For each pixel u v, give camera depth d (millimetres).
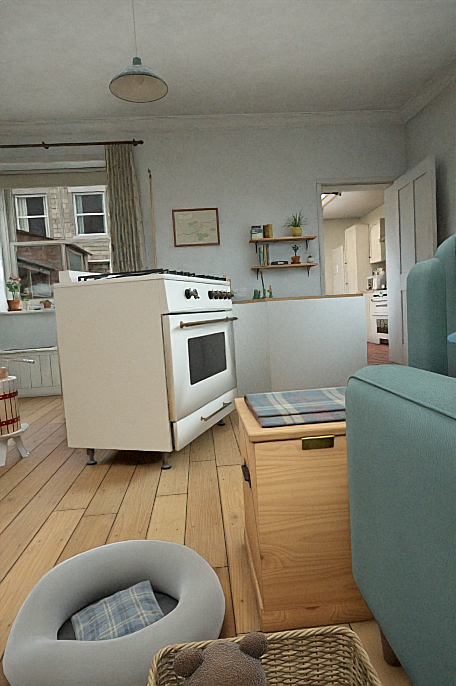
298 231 4662
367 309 7812
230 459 2181
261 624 1004
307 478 979
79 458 2342
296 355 2864
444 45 3540
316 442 973
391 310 5216
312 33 3279
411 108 4554
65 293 2123
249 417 1109
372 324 7654
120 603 1020
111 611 1005
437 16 3170
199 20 3055
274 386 2810
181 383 2069
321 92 4199
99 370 2107
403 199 4657
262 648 646
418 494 587
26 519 1655
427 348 816
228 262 4767
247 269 4789
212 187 4692
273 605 996
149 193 4645
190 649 628
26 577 1278
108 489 1895
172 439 2061
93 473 2103
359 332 3059
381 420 697
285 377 2839
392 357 5275
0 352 4286
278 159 4725
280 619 1001
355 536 867
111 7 2873
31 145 4393
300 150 4737
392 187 4976
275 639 718
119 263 4575
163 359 1999
